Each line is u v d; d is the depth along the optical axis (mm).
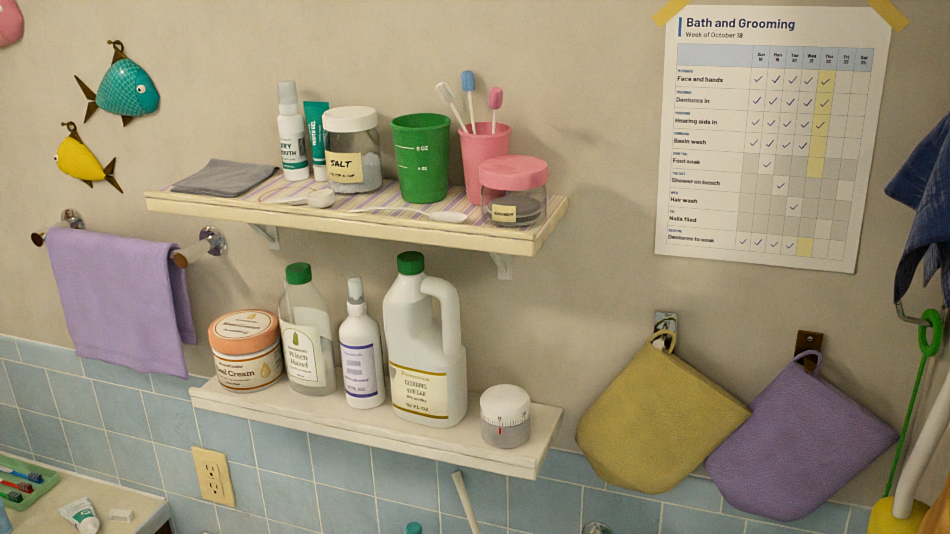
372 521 1283
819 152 825
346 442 1230
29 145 1219
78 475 1521
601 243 954
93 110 1138
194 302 1229
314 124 990
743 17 798
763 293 909
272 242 1117
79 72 1126
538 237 836
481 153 886
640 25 837
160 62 1069
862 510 973
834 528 995
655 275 946
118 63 1078
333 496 1291
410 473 1210
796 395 911
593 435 1037
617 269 960
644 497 1078
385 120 987
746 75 820
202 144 1101
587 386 1042
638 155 895
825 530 1000
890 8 749
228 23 1009
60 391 1436
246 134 1068
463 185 986
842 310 885
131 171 1166
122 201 1197
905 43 757
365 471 1242
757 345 937
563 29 867
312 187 996
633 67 858
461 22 903
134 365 1215
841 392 899
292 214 915
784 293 900
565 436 1087
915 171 738
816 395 902
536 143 931
